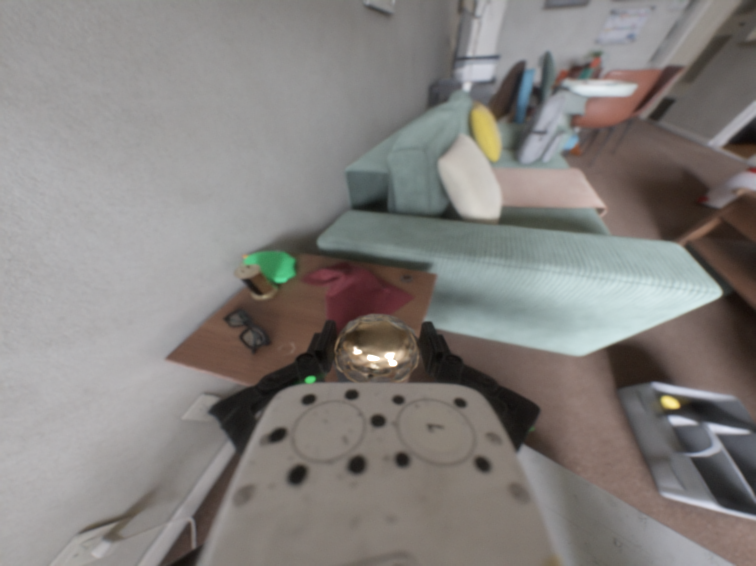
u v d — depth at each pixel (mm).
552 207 1091
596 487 276
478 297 731
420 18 1286
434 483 74
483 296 720
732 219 1187
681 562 234
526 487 76
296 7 542
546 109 1273
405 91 1379
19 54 246
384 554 58
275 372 133
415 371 949
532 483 281
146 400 466
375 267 621
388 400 104
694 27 3963
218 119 449
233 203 527
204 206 469
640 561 235
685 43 4081
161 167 386
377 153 840
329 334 160
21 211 273
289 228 733
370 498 69
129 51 318
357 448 83
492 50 2965
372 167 741
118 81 316
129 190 357
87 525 428
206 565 59
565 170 1411
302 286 576
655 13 2869
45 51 260
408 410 99
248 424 106
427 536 62
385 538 61
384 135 1259
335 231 736
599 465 715
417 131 695
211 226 494
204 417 612
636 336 1038
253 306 532
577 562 236
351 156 980
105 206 337
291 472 76
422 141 664
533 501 73
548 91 1946
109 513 459
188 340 470
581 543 245
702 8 3808
